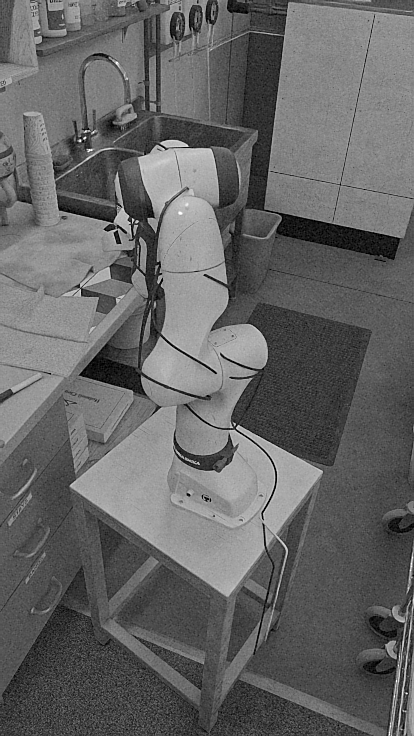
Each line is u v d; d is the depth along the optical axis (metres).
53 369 1.344
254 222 3.265
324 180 3.467
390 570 1.983
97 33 1.985
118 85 2.534
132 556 1.977
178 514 1.232
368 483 2.264
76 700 1.629
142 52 2.652
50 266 1.683
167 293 1.001
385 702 1.664
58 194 2.016
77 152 2.312
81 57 2.225
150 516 1.225
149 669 1.593
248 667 1.719
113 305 1.553
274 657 1.745
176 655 1.735
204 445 1.156
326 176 3.449
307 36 3.046
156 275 1.014
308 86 3.189
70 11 1.918
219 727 1.595
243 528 1.213
